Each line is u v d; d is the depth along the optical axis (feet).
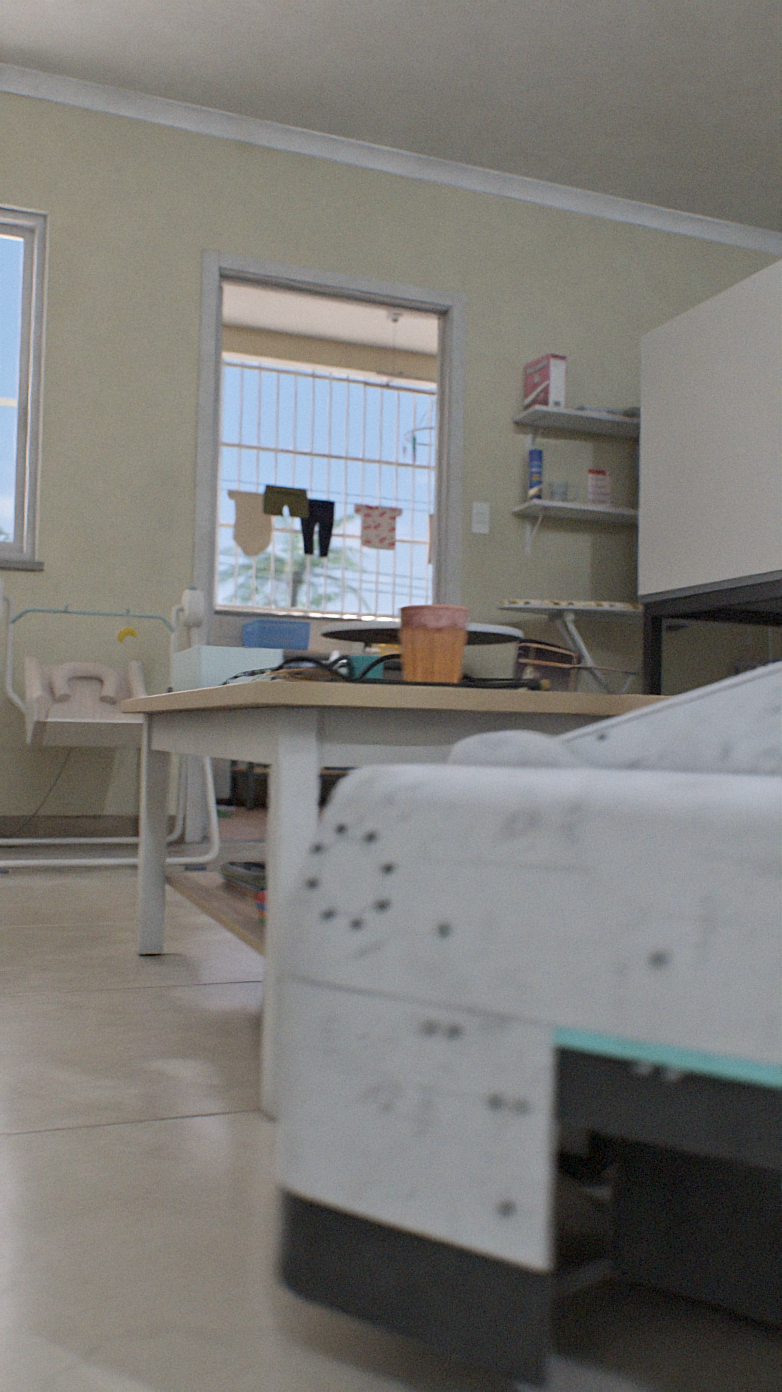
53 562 12.605
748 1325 2.546
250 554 19.998
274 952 3.820
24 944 6.784
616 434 15.137
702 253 15.806
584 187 14.839
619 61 12.066
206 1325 2.490
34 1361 2.333
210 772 11.052
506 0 11.111
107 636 12.791
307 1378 2.295
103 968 6.160
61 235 12.733
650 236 15.509
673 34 11.583
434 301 14.293
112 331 12.904
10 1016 5.097
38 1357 2.348
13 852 11.695
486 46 11.859
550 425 14.778
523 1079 2.058
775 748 2.358
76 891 9.023
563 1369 2.350
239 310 19.468
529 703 4.043
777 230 15.950
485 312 14.586
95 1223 2.989
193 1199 3.157
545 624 14.771
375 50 11.974
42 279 12.726
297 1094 2.346
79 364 12.764
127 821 12.788
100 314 12.861
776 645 16.071
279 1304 2.589
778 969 1.820
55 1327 2.467
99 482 12.806
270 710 4.082
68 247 12.756
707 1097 1.884
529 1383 2.028
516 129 13.463
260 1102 3.997
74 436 12.723
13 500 12.681
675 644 15.472
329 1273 2.281
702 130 13.388
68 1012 5.193
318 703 3.765
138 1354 2.369
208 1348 2.398
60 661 12.603
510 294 14.722
